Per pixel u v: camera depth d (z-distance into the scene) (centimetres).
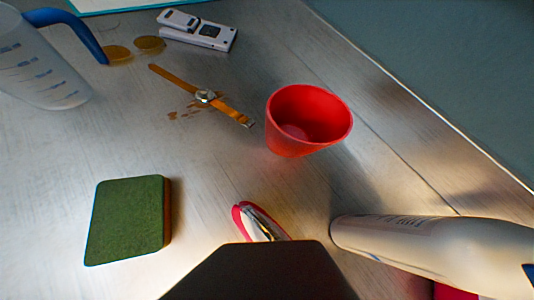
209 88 31.6
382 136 33.0
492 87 20.6
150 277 18.3
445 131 24.8
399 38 25.3
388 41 26.6
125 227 17.4
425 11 21.9
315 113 26.4
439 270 11.2
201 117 28.4
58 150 22.3
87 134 23.9
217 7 44.3
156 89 29.4
